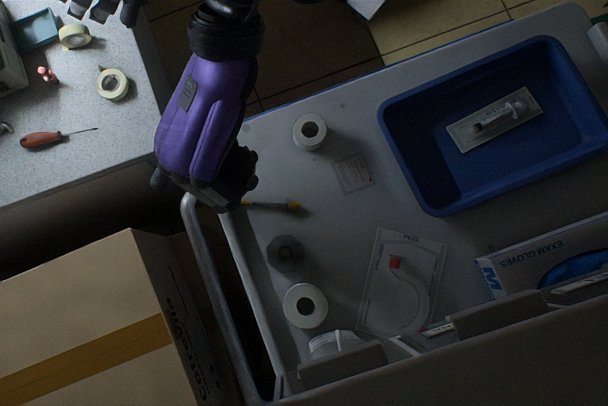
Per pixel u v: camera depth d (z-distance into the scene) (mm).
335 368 406
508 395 347
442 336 531
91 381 880
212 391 982
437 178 839
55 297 913
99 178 1045
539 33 854
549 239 742
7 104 1053
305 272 849
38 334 908
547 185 815
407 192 845
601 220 736
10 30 1061
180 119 695
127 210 1433
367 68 1861
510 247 789
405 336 536
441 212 794
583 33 843
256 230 872
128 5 871
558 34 849
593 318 346
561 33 848
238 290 1720
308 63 1897
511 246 797
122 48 1034
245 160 717
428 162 845
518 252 746
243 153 747
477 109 847
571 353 345
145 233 1000
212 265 912
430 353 360
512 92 843
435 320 808
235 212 882
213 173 670
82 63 1042
